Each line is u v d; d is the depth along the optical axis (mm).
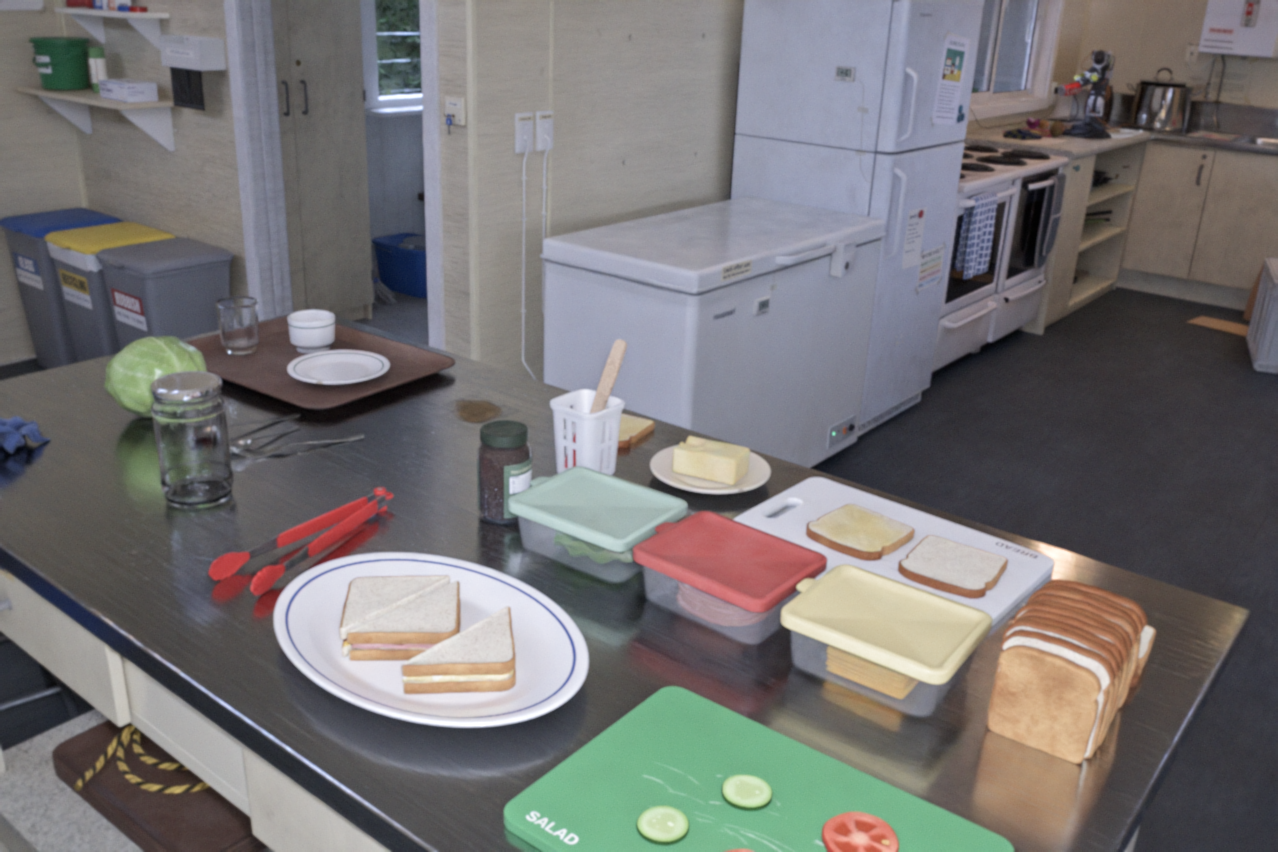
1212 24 6224
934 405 4582
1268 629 3030
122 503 1468
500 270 3400
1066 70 6775
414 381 1950
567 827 925
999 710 1076
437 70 3174
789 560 1267
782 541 1295
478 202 3254
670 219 3615
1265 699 2721
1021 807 986
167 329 3907
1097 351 5380
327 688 1064
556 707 1054
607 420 1561
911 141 3824
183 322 3948
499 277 3404
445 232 3347
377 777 990
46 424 1706
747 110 4033
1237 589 3233
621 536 1306
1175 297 6435
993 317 5100
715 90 4016
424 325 5334
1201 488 3903
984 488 3831
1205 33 6258
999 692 1071
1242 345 5581
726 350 3192
